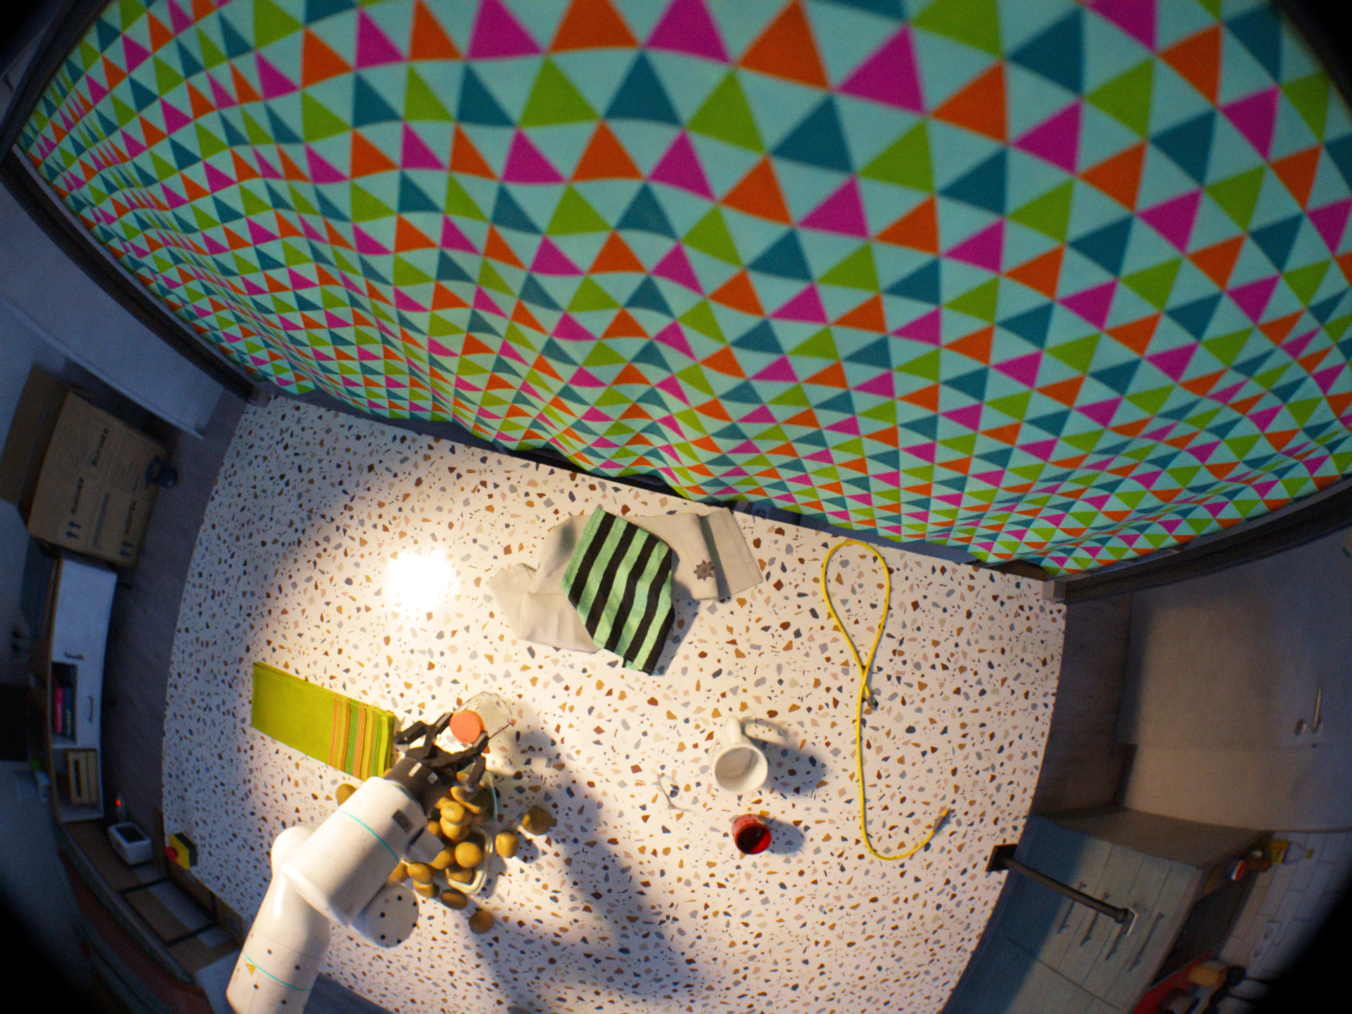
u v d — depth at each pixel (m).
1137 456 0.382
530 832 0.644
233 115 0.225
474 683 0.757
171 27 0.115
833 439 0.566
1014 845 0.634
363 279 0.446
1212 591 1.047
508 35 0.178
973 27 0.126
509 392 0.675
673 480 0.829
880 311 0.338
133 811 1.023
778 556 0.835
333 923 0.559
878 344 0.378
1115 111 0.130
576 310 0.419
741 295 0.348
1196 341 0.212
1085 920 0.690
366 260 0.399
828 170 0.228
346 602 0.789
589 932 0.611
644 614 0.791
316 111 0.226
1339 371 0.125
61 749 0.793
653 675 0.771
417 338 0.544
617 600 0.797
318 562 0.810
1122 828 0.900
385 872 0.374
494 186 0.292
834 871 0.654
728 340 0.405
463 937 0.588
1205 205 0.134
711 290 0.357
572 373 0.531
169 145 0.232
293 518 0.836
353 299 0.518
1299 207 0.076
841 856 0.664
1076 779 1.282
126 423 1.426
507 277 0.399
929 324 0.339
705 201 0.281
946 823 0.674
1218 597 1.008
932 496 0.620
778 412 0.519
